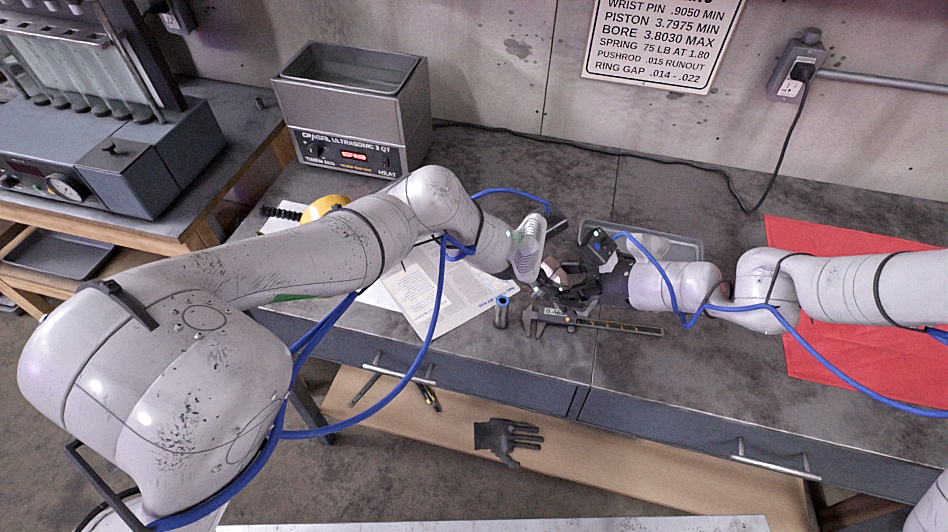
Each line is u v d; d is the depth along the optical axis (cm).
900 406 42.9
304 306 88.0
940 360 83.1
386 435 163.6
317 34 116.9
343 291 39.1
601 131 117.7
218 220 170.0
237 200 176.0
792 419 76.1
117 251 160.3
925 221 104.5
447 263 94.8
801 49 89.3
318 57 106.3
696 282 62.1
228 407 22.4
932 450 73.5
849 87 96.5
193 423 21.7
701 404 77.4
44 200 103.9
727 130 109.6
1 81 132.7
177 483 22.6
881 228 102.9
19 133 97.4
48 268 155.3
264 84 132.5
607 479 134.9
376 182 109.4
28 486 151.6
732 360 82.5
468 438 141.4
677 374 80.7
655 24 96.1
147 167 95.3
